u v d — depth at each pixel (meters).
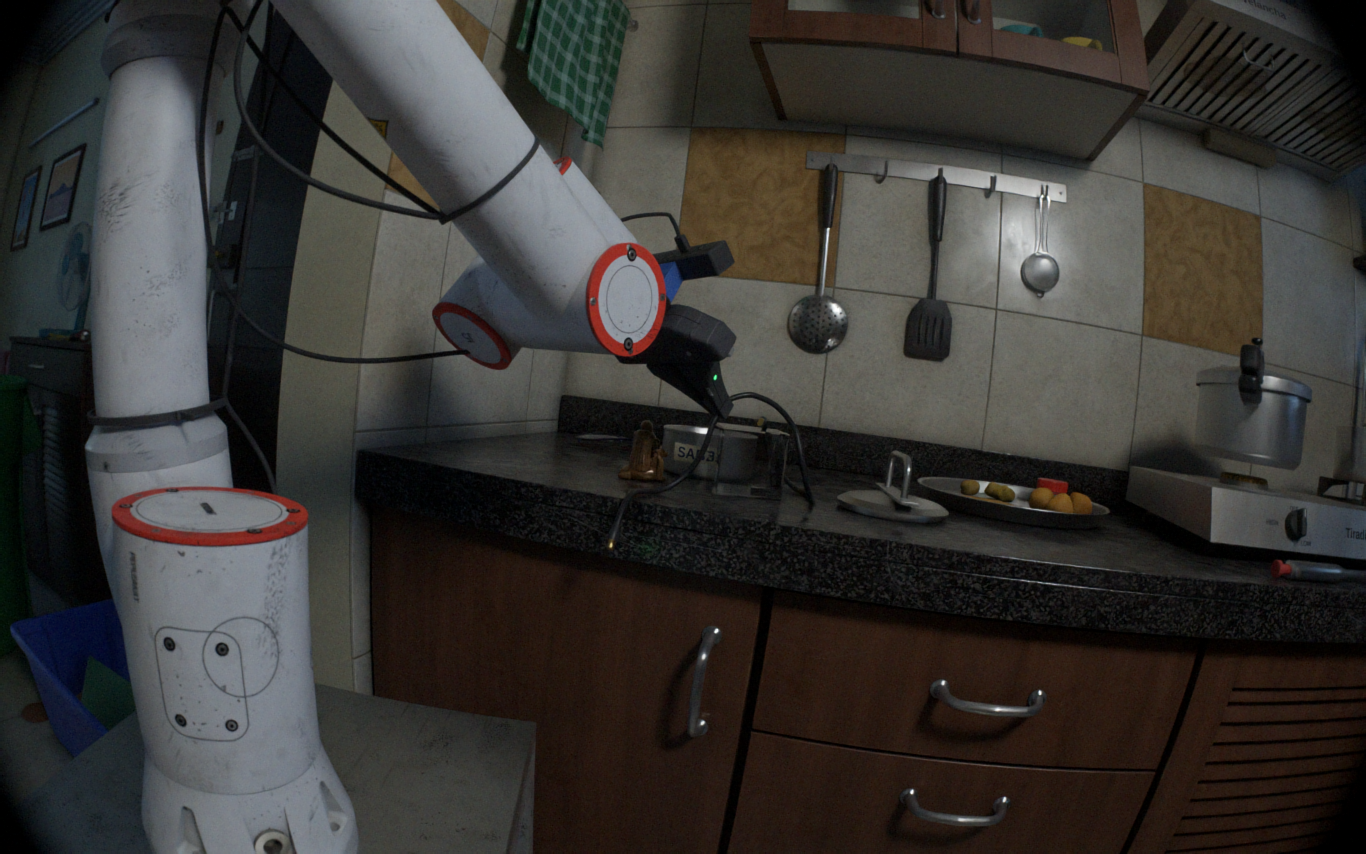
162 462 0.331
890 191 1.150
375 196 0.750
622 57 1.273
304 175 0.299
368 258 0.755
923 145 1.126
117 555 0.243
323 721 0.469
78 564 1.435
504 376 1.106
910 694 0.634
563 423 1.320
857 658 0.648
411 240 0.814
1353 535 0.551
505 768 0.465
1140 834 0.558
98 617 1.169
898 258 1.154
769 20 0.868
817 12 0.848
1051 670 0.592
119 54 0.265
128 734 0.350
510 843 0.380
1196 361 1.000
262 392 1.597
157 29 0.266
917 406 1.159
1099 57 0.736
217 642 0.253
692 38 1.232
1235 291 0.963
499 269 0.431
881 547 0.613
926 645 0.628
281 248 1.563
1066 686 0.588
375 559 0.803
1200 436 0.763
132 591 0.239
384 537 0.796
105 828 0.247
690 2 1.228
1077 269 1.062
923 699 0.630
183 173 0.320
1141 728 0.562
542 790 0.756
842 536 0.623
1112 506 1.047
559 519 0.700
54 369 1.433
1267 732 0.513
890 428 1.174
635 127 1.275
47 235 2.113
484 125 0.356
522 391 1.174
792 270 1.207
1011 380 1.110
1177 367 1.013
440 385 0.933
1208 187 0.964
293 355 0.797
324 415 0.784
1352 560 0.643
